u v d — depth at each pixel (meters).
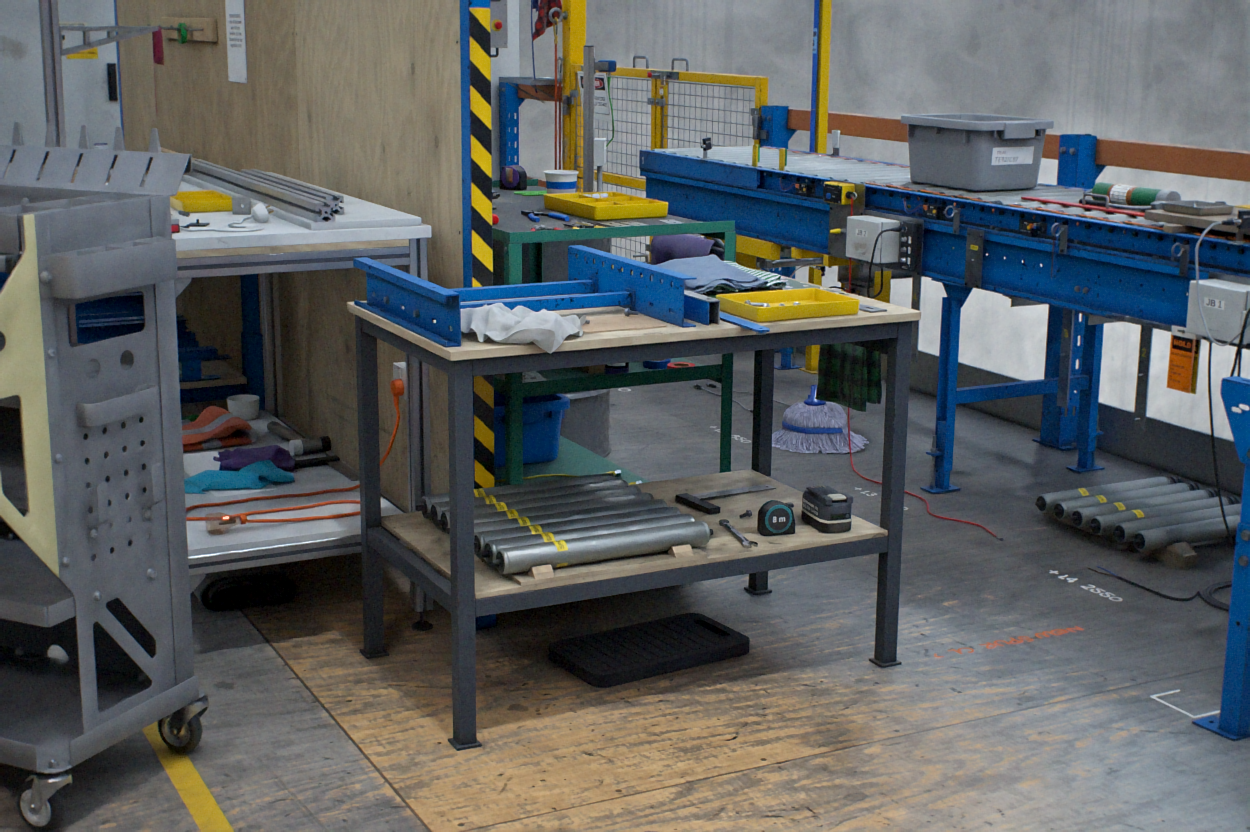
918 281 5.358
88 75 7.860
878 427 5.763
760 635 3.821
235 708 3.396
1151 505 4.604
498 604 3.195
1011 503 4.877
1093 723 3.361
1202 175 4.938
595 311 3.448
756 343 3.335
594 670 3.534
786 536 3.531
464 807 2.982
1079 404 5.215
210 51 5.459
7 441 3.241
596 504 3.553
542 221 4.054
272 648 3.717
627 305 3.460
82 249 2.783
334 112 4.390
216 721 3.333
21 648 3.325
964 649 3.748
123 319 5.414
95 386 2.854
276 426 4.510
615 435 5.621
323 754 3.189
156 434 3.006
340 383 4.565
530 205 4.388
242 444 4.419
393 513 3.823
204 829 2.892
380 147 4.101
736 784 3.081
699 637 3.726
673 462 5.289
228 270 3.468
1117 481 5.118
